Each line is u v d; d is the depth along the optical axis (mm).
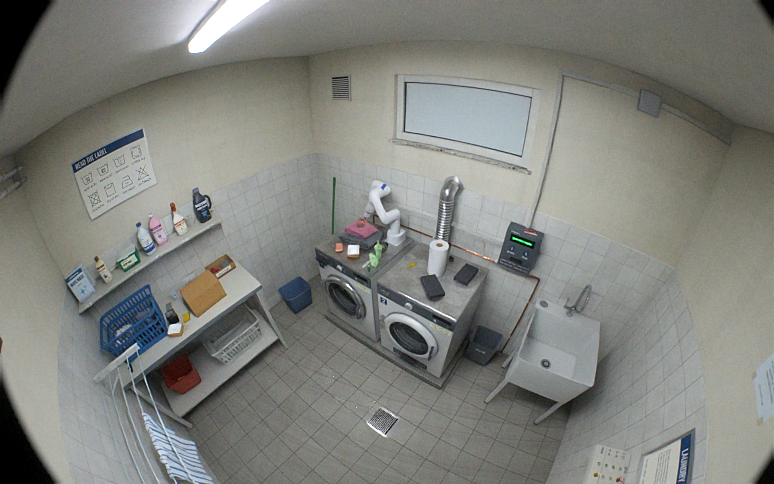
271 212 2277
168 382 1319
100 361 709
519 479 1246
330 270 2062
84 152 665
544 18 556
